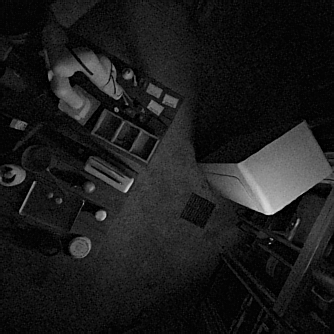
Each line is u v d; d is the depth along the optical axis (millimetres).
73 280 1804
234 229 1988
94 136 1101
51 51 618
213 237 1962
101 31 1776
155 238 1889
